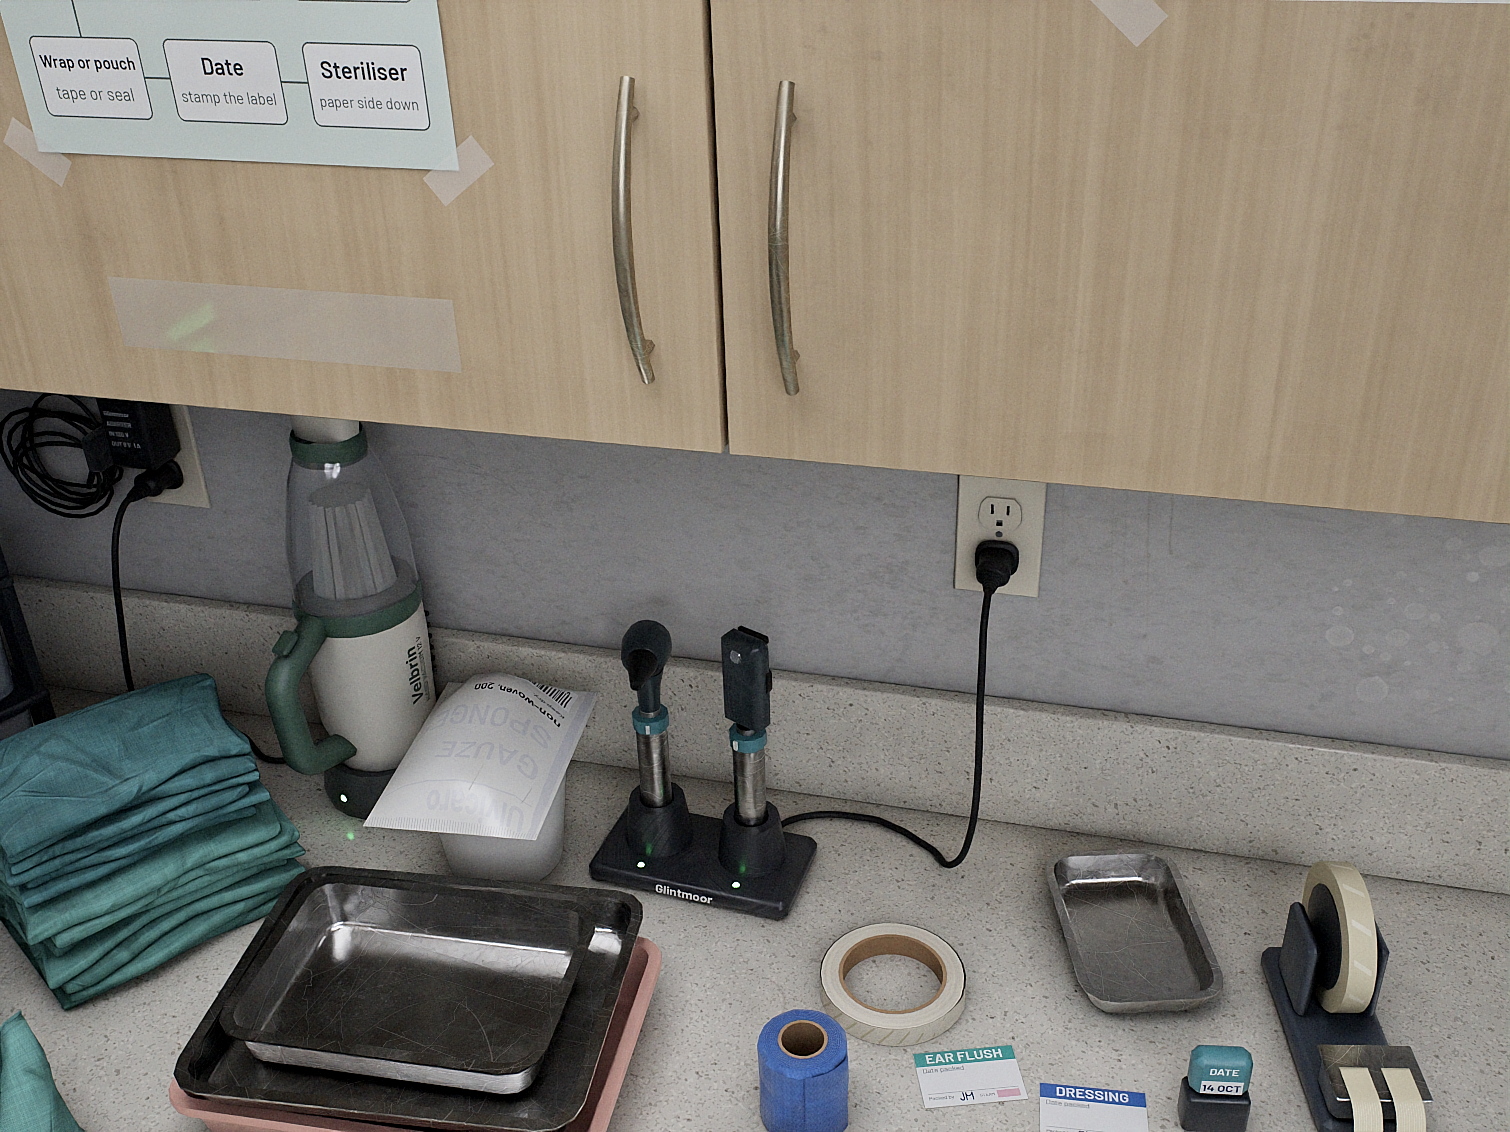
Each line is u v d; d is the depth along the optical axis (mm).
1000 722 1269
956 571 1226
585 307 828
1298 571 1152
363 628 1255
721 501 1256
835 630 1290
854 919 1221
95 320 920
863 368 803
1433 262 702
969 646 1263
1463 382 725
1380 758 1192
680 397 841
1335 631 1169
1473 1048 1087
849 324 793
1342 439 755
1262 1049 1092
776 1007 1140
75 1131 983
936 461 819
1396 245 702
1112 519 1171
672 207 786
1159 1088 1063
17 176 882
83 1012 1154
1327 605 1160
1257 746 1216
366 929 1138
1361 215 700
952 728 1285
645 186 784
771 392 824
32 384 958
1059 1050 1096
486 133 792
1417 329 719
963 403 798
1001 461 809
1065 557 1198
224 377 916
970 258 758
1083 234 737
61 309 922
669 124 764
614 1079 1014
